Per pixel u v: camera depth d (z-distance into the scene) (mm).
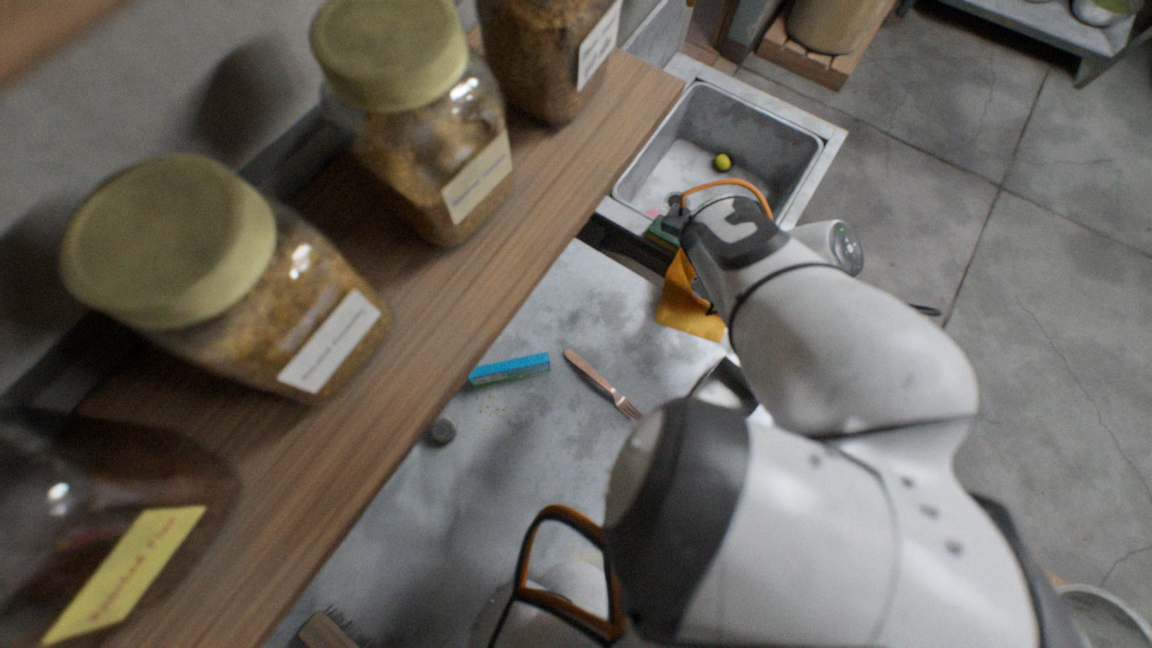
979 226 1909
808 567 179
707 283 558
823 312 256
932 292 1804
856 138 2070
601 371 874
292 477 336
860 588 177
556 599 356
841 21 1959
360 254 400
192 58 299
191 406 354
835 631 177
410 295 387
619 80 471
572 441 829
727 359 828
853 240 529
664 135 1120
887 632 174
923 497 209
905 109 2128
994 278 1826
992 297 1797
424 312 381
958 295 1800
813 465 204
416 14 265
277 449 343
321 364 299
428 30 260
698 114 1183
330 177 429
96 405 354
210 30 299
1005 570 193
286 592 310
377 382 361
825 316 252
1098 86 2178
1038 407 1646
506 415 845
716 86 1101
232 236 213
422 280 392
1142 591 1444
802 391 239
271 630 314
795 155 1113
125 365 365
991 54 2250
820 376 232
